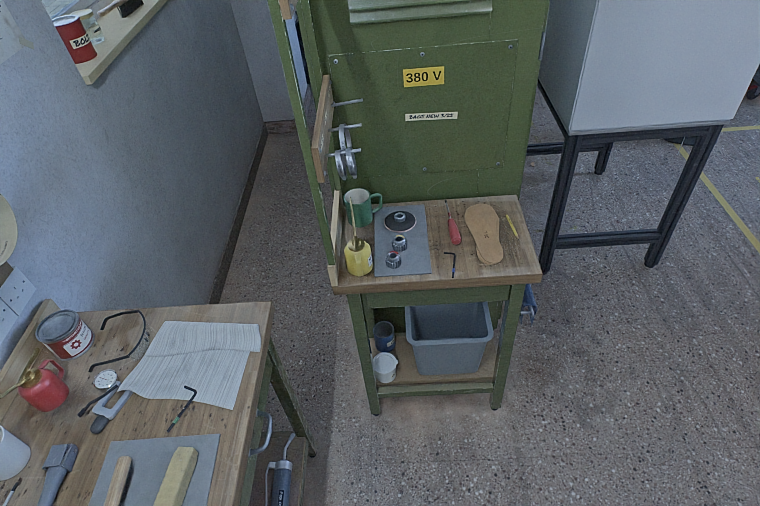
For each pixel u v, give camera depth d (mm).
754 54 1607
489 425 1892
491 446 1834
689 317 2164
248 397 1081
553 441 1827
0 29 1196
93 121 1548
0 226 1013
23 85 1263
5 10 1215
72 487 969
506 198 1536
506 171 1533
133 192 1757
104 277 1557
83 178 1483
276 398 2051
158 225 1922
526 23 1209
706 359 2012
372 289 1342
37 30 1324
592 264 2432
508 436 1855
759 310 2158
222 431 1029
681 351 2048
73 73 1465
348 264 1335
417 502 1716
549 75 1995
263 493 1588
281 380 1438
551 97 1988
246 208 2976
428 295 1439
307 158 1037
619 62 1625
